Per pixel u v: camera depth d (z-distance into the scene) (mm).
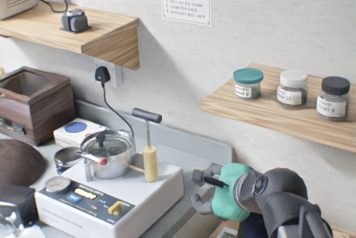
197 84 1480
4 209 1289
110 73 1599
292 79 1109
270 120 1100
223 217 916
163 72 1530
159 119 1208
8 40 1858
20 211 1280
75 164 1463
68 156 1482
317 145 1350
